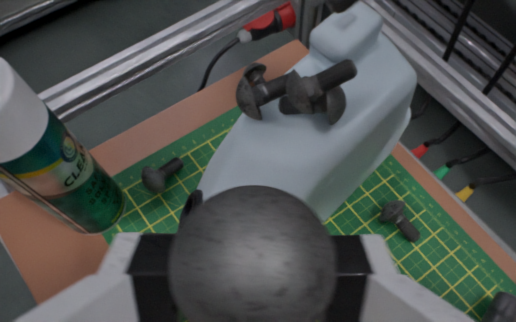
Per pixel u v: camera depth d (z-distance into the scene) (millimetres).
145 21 1666
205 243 74
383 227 445
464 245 441
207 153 470
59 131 317
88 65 1568
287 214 77
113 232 429
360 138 319
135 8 1690
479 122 528
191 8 1705
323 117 314
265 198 78
